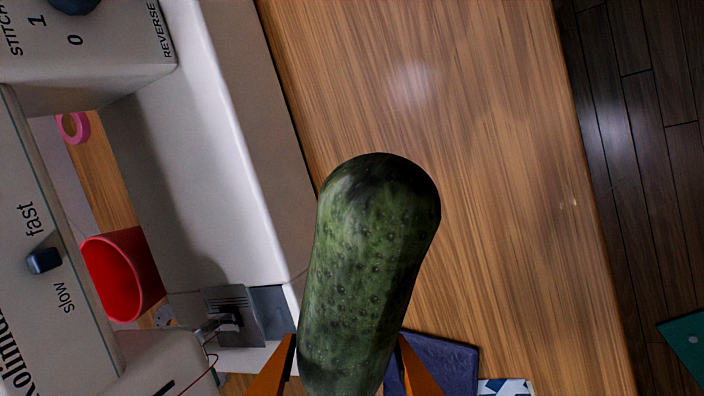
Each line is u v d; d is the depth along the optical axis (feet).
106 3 0.990
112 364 0.887
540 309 1.180
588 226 1.069
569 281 1.125
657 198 3.091
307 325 0.674
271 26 1.322
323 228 0.600
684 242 3.089
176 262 1.399
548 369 1.216
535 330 1.203
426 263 1.300
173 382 0.966
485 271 1.222
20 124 0.827
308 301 0.665
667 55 2.849
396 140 1.237
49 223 0.834
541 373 1.229
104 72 0.975
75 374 0.825
